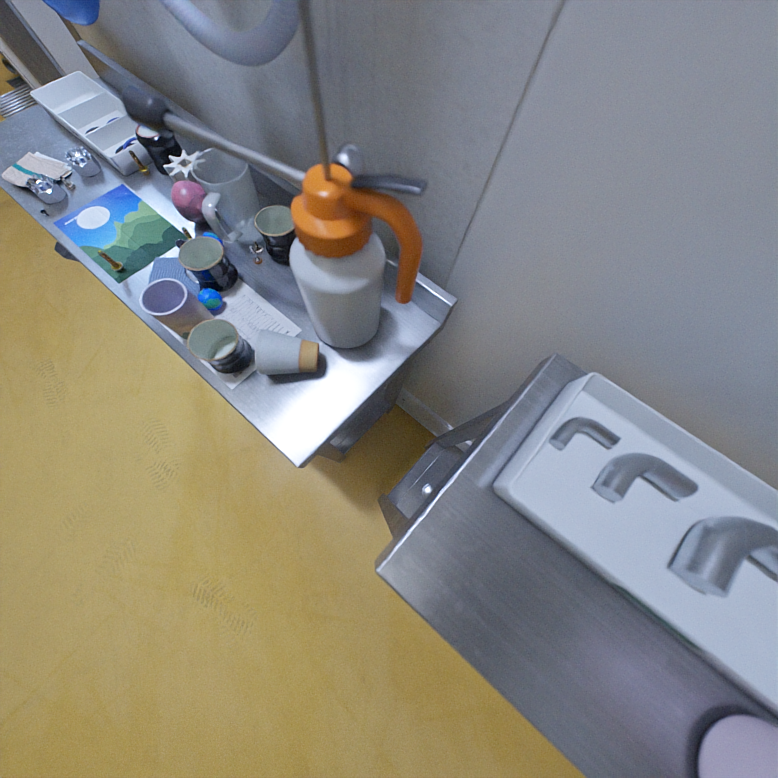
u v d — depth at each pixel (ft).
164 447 3.997
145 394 4.225
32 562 3.534
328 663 3.292
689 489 1.024
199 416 4.143
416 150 1.214
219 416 4.150
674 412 1.325
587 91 0.770
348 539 3.693
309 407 1.528
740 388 1.063
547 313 1.386
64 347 4.427
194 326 1.500
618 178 0.857
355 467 3.973
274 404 1.529
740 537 0.942
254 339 1.643
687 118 0.695
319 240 0.943
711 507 1.096
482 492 1.103
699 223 0.814
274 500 3.817
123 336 4.507
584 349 1.398
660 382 1.260
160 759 3.010
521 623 0.975
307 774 3.000
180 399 4.214
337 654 3.320
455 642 0.954
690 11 0.593
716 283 0.887
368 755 3.057
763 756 0.784
